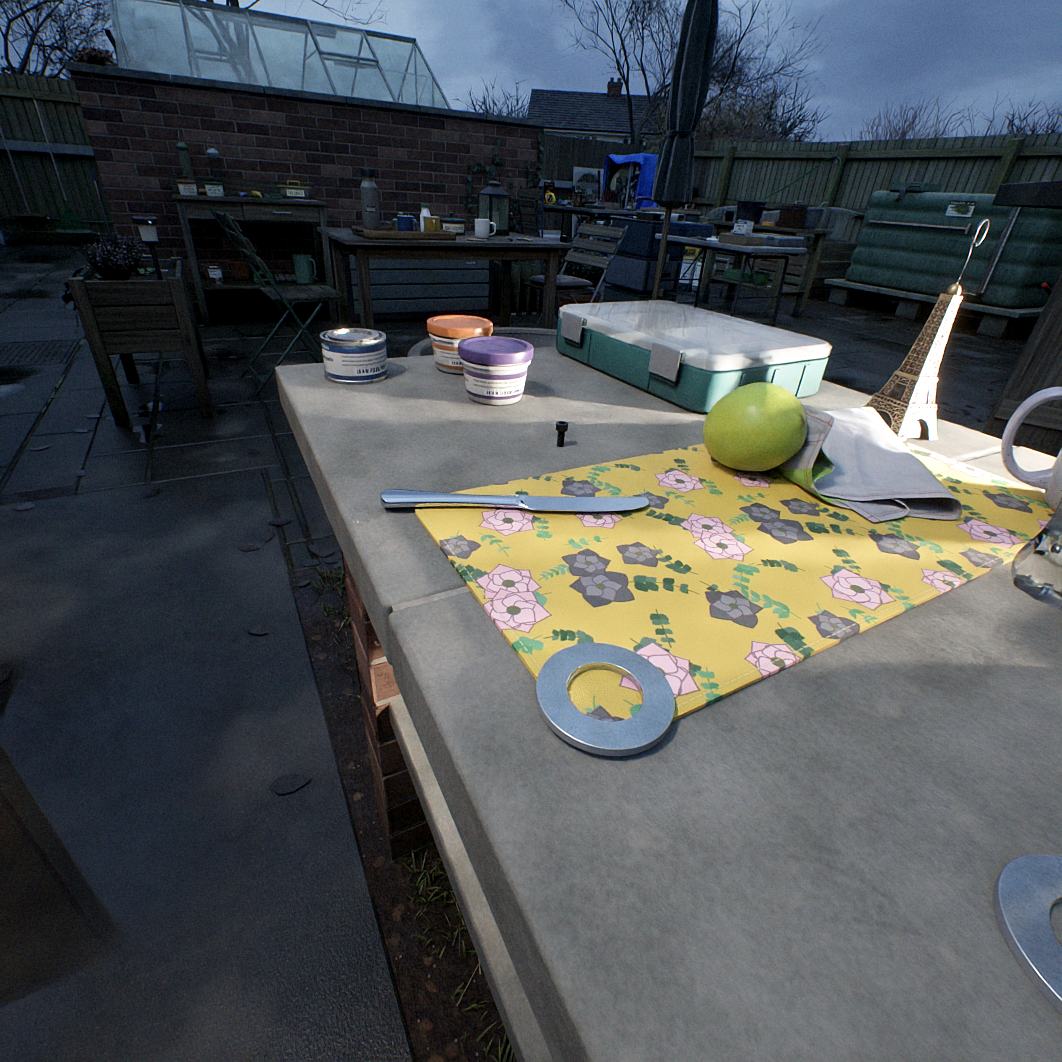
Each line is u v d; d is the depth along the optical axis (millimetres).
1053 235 5067
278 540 1741
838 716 233
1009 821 197
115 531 1732
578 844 181
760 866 178
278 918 858
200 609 1448
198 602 1471
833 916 167
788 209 5169
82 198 7339
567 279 3478
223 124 3952
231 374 3130
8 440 2242
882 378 3848
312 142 4233
